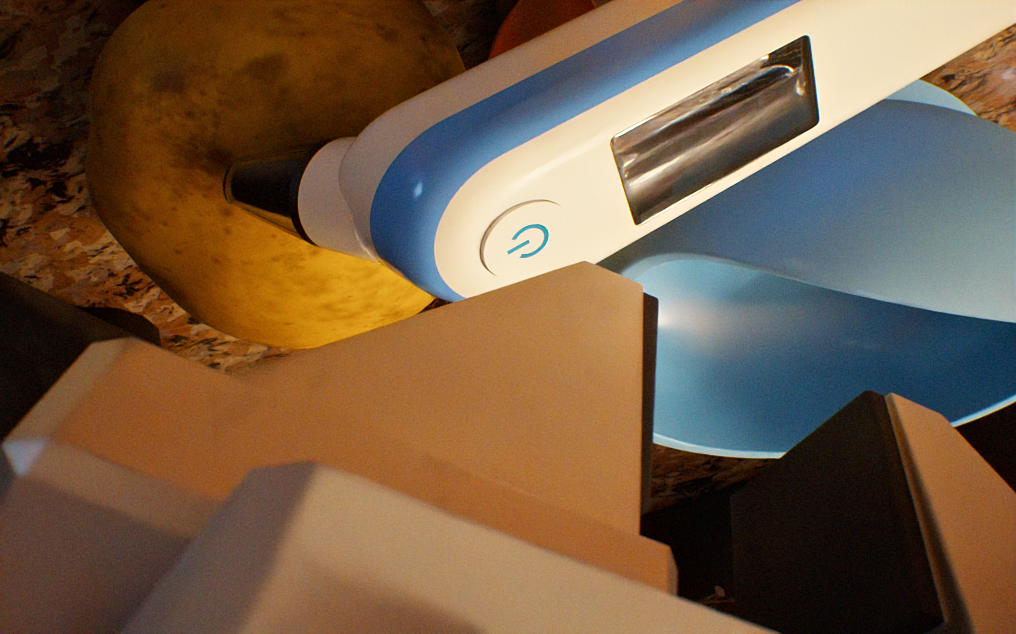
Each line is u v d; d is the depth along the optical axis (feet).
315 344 0.786
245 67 0.640
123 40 0.673
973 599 0.243
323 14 0.650
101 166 0.714
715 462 1.327
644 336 0.289
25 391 0.792
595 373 0.256
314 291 0.727
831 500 0.301
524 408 0.231
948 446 0.308
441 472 0.183
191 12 0.656
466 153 0.528
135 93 0.657
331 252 0.709
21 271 0.982
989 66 0.859
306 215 0.592
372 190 0.553
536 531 0.181
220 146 0.660
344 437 0.180
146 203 0.706
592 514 0.210
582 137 0.542
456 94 0.565
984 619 0.238
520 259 0.560
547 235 0.560
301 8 0.651
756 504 0.336
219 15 0.650
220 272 0.721
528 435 0.223
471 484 0.184
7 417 0.766
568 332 0.267
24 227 0.938
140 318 1.036
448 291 0.564
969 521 0.275
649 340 0.289
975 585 0.249
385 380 0.218
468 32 0.806
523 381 0.240
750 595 0.307
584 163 0.550
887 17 0.613
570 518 0.187
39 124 0.849
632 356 0.271
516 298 0.271
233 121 0.648
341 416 0.202
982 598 0.245
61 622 0.172
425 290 0.572
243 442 0.169
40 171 0.888
